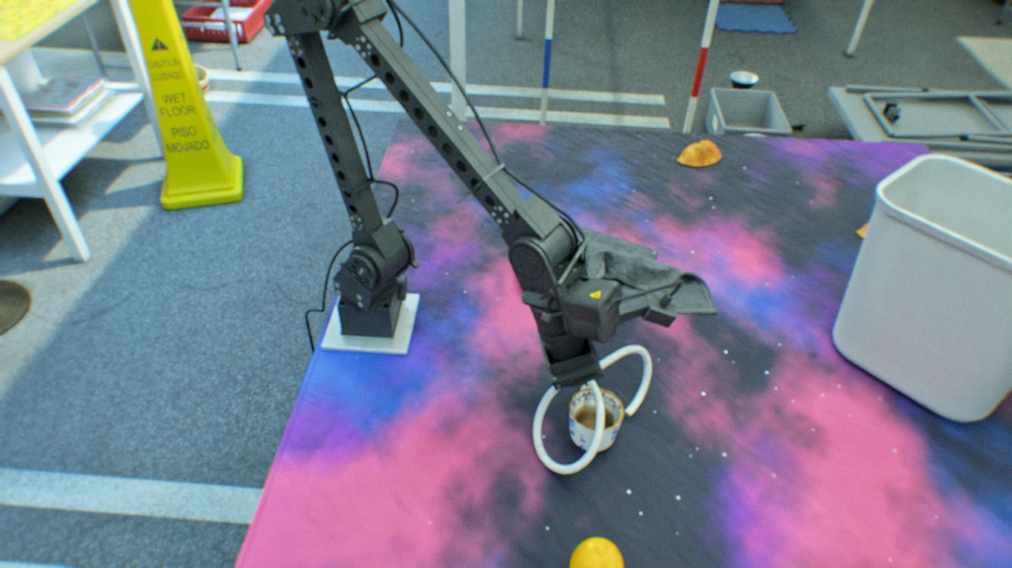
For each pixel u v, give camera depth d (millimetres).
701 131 3440
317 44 922
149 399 2100
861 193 1562
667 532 928
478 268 1331
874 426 1071
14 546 1743
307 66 922
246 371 2193
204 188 2837
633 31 4396
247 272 2551
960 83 3931
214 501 1848
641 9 4693
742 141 1726
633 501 962
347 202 1034
